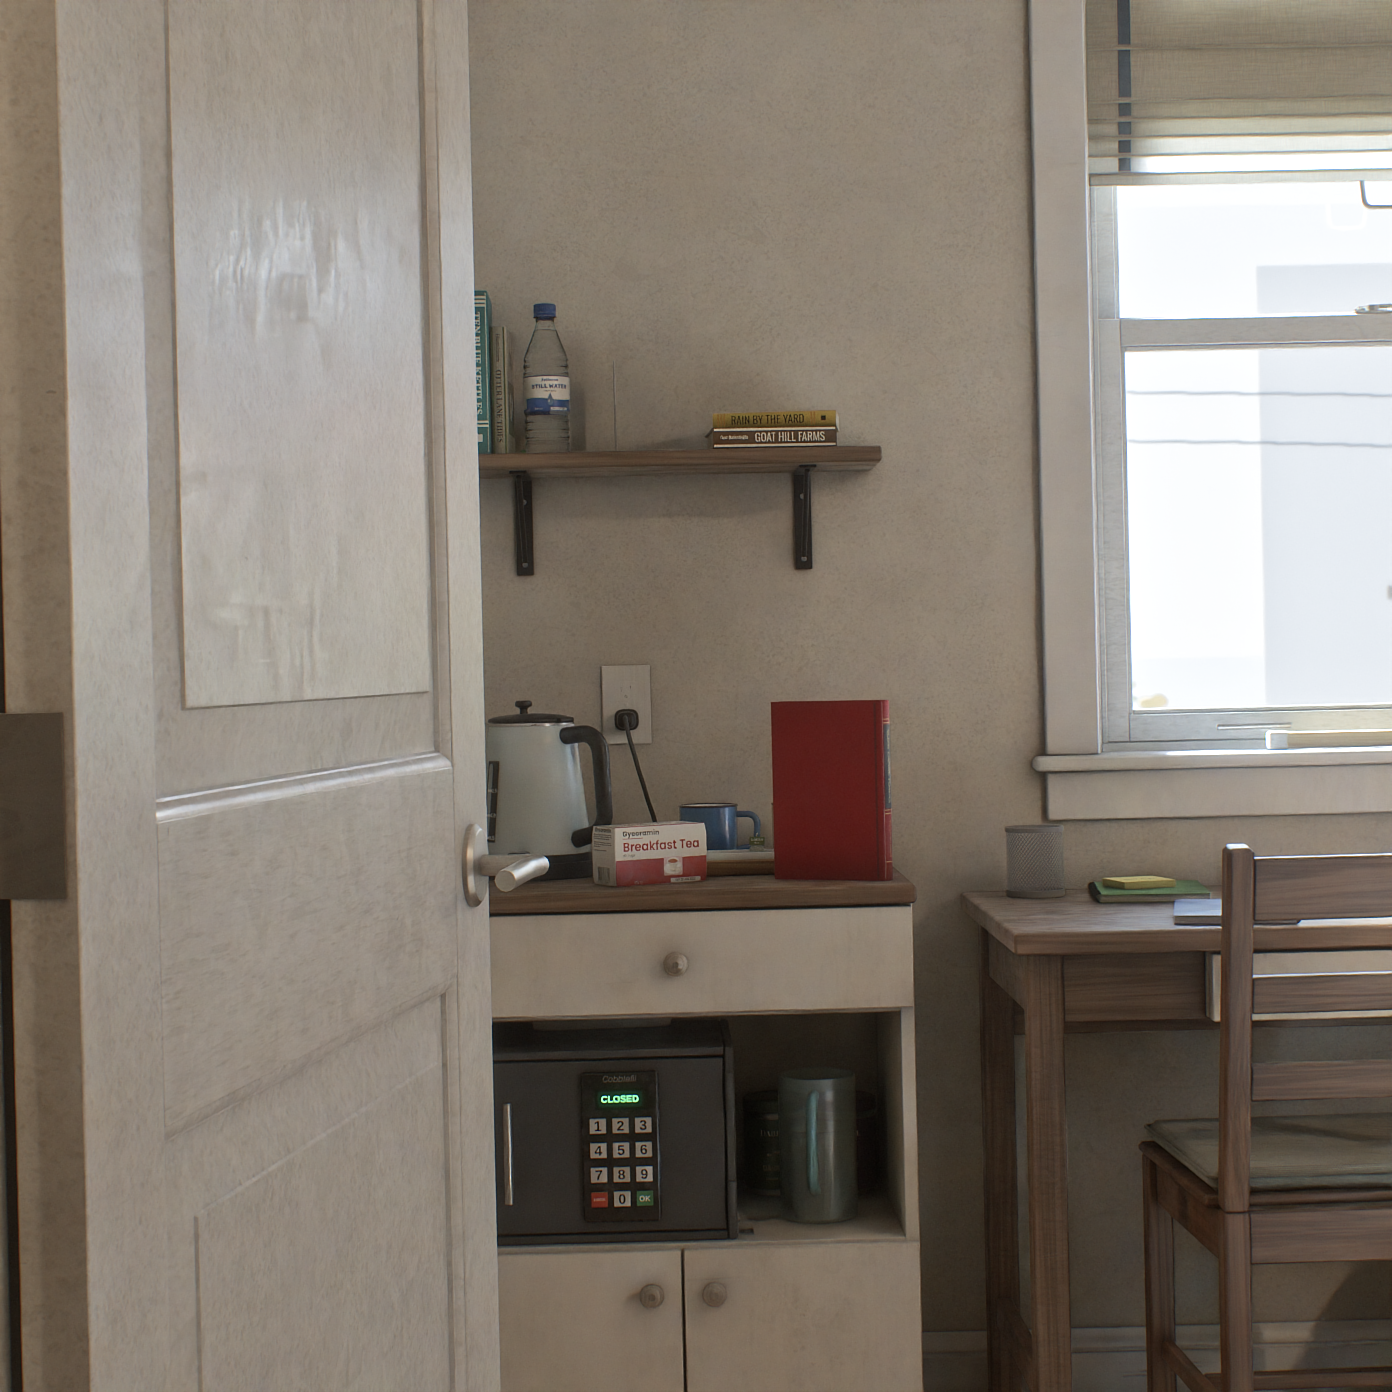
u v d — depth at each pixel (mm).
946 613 3937
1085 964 3364
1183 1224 3415
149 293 1442
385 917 1858
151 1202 1387
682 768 3930
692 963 3477
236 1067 1529
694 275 3926
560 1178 3506
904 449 3934
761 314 3928
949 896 3940
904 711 3937
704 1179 3510
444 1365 2005
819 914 3480
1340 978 3175
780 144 3927
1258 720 4033
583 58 3920
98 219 1343
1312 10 3954
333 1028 1725
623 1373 3480
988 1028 3845
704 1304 3482
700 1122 3509
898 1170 3592
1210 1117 3950
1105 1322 3949
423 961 1960
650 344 3925
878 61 3929
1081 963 3364
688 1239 3511
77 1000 1298
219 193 1541
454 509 2086
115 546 1356
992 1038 3845
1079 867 3943
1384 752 3912
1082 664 3924
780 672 3932
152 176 1447
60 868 1297
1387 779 3937
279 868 1618
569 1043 3570
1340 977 3176
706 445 3928
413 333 1981
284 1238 1620
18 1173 1303
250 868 1563
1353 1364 3943
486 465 3727
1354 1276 3956
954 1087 3942
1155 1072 3948
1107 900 3690
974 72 3932
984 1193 3876
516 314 3921
